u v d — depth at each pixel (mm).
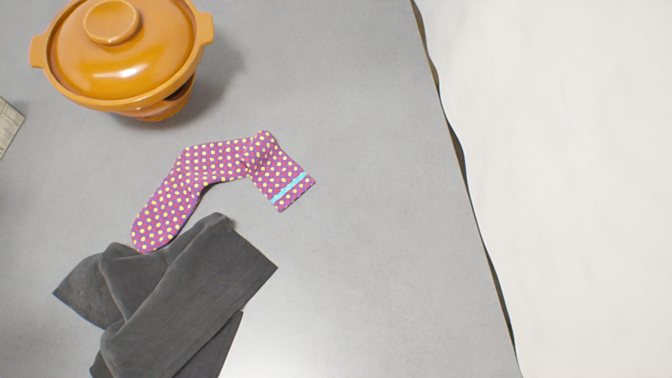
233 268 671
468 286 664
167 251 671
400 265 676
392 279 668
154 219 696
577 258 452
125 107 637
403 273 672
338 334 639
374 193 721
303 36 842
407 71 811
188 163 730
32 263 680
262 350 631
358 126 768
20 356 630
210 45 835
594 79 379
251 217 707
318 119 774
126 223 704
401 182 728
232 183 729
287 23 855
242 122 772
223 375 619
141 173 736
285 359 627
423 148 752
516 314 622
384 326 643
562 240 475
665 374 346
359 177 732
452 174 733
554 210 477
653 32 310
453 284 665
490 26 556
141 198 720
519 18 497
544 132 470
